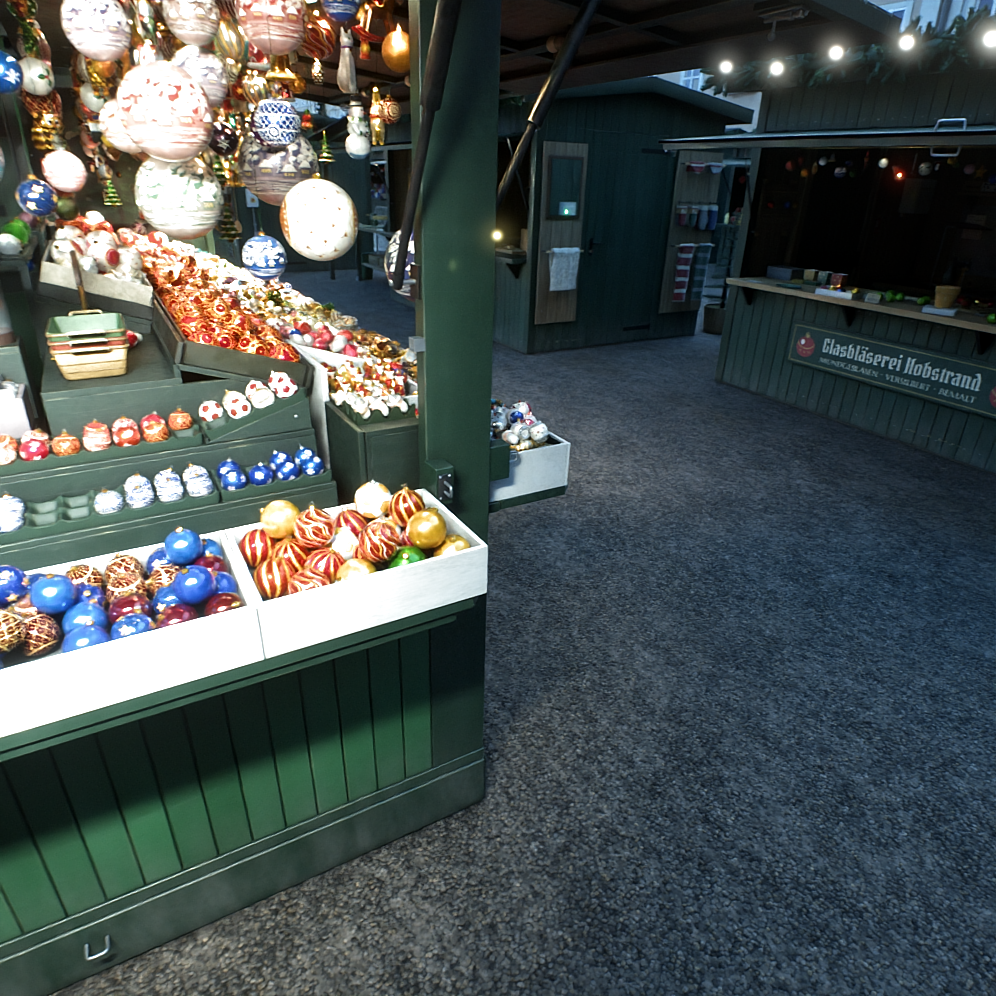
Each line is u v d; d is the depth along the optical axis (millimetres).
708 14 1713
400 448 1357
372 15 1309
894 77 3892
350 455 1370
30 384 1342
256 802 1476
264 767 1448
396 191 8852
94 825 1294
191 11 947
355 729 1539
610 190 6373
